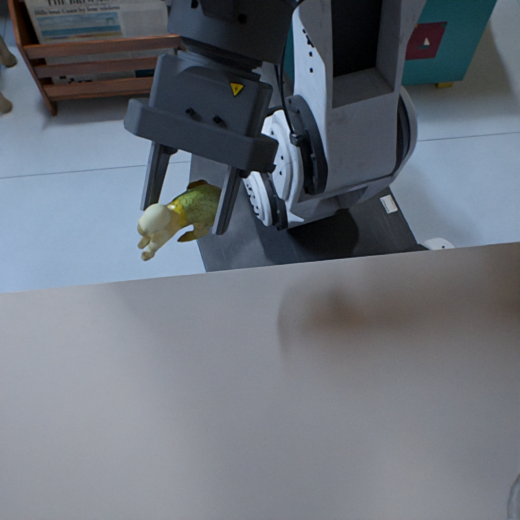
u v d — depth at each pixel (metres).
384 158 0.774
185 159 1.527
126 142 1.549
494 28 1.744
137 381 0.520
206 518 0.472
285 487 0.483
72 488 0.481
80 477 0.484
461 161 1.534
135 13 1.393
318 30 0.615
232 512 0.474
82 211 1.456
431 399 0.515
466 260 0.575
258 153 0.427
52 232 1.430
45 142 1.546
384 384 0.521
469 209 1.470
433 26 1.405
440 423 0.507
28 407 0.509
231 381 0.521
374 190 0.925
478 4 1.359
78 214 1.452
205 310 0.550
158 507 0.475
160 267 1.392
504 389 0.520
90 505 0.475
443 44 1.464
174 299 0.554
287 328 0.543
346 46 0.699
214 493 0.480
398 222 1.258
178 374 0.523
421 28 1.406
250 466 0.490
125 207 1.462
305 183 0.792
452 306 0.554
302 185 0.792
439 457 0.494
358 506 0.477
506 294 0.560
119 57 1.474
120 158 1.527
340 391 0.518
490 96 1.630
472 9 1.371
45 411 0.507
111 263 1.395
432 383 0.522
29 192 1.479
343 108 0.700
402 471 0.489
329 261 0.573
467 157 1.539
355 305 0.553
